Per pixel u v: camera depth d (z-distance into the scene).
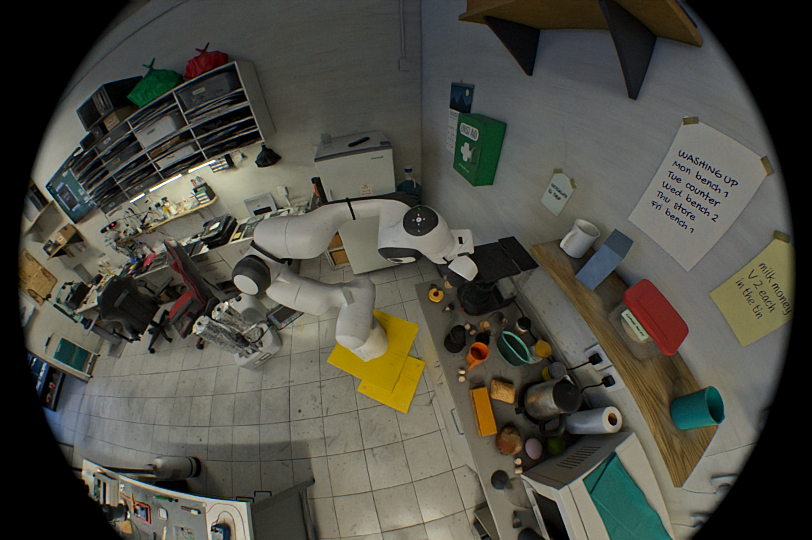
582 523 0.253
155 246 1.701
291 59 1.082
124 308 1.142
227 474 1.004
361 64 1.253
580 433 0.530
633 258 0.416
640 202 0.362
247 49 0.910
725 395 0.159
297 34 0.957
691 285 0.268
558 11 0.247
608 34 0.246
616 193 0.424
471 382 0.760
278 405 1.418
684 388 0.242
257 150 1.515
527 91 0.592
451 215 1.658
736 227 0.152
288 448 1.208
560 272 0.486
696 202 0.228
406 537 0.838
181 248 1.322
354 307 0.602
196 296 1.558
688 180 0.233
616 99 0.324
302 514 0.818
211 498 0.479
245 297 1.727
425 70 1.320
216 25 0.683
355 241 1.892
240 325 1.346
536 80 0.533
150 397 1.275
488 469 0.549
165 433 1.090
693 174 0.218
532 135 0.656
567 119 0.492
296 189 1.922
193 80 0.751
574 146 0.507
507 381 0.749
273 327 1.771
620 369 0.316
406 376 1.577
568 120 0.490
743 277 0.147
